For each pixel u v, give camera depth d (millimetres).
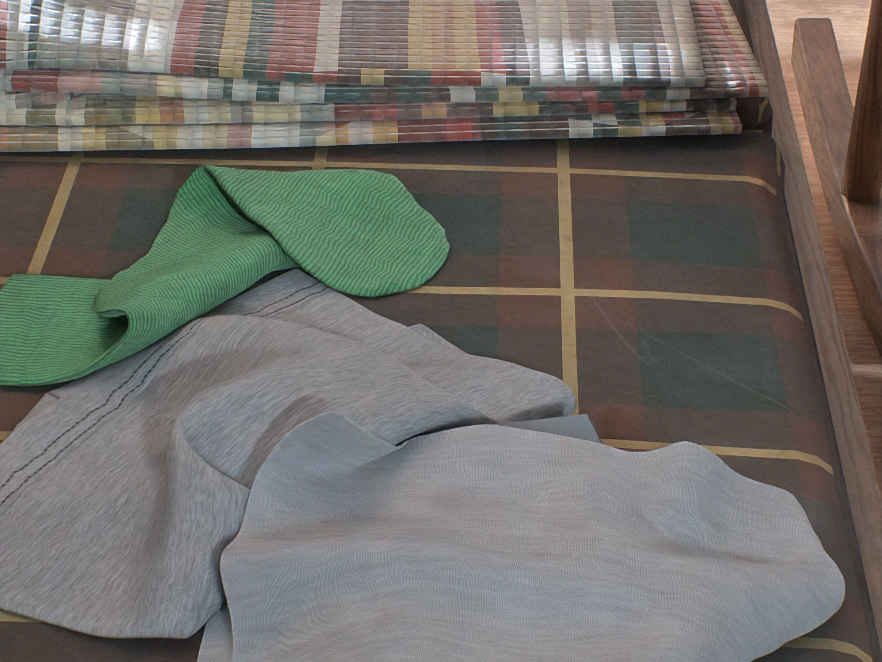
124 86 1023
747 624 701
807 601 726
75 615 735
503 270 937
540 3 1103
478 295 920
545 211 981
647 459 771
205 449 771
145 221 973
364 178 976
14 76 1033
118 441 822
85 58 1031
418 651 668
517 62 1044
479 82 1031
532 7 1099
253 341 847
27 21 1051
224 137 1023
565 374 870
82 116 1025
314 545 709
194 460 753
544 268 938
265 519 744
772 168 1036
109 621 731
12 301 907
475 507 733
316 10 1094
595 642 675
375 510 743
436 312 909
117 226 969
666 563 704
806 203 1229
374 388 788
